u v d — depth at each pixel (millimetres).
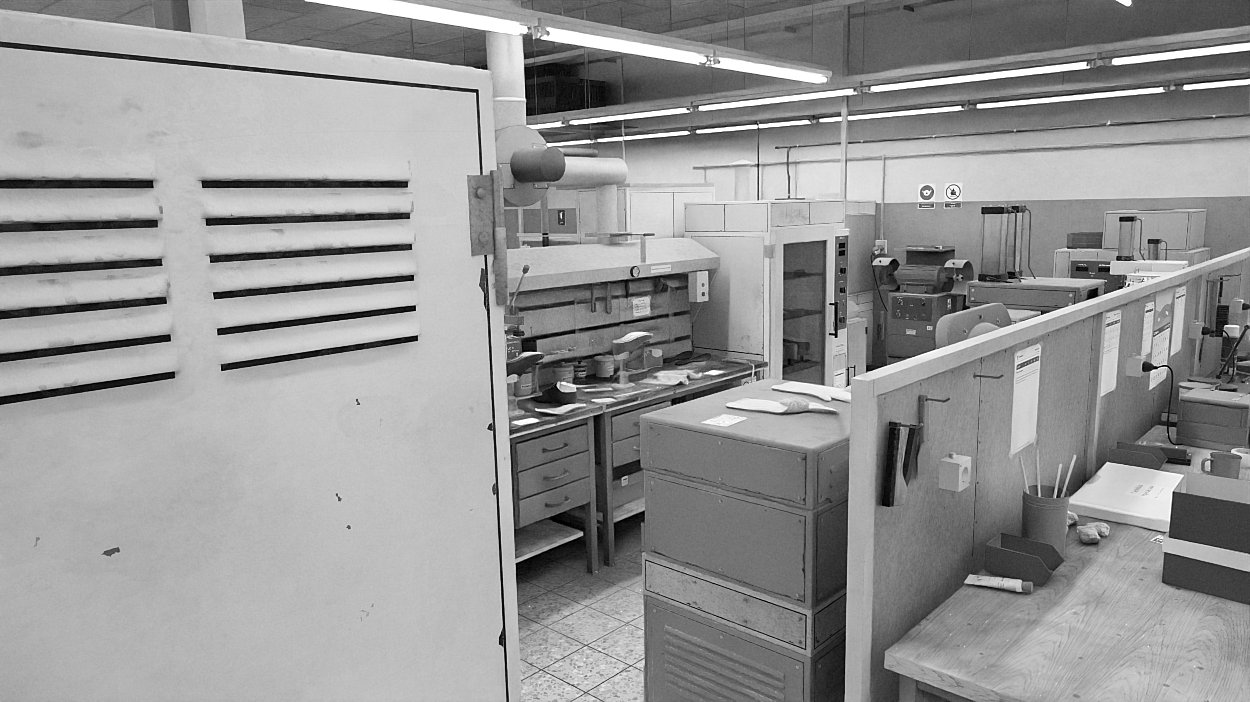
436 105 521
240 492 456
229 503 453
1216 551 2056
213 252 431
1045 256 7849
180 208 421
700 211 5539
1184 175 7056
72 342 390
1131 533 2464
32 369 382
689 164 10396
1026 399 2517
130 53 400
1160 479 2809
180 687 444
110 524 412
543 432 3983
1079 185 7582
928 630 1939
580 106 10625
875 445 1796
